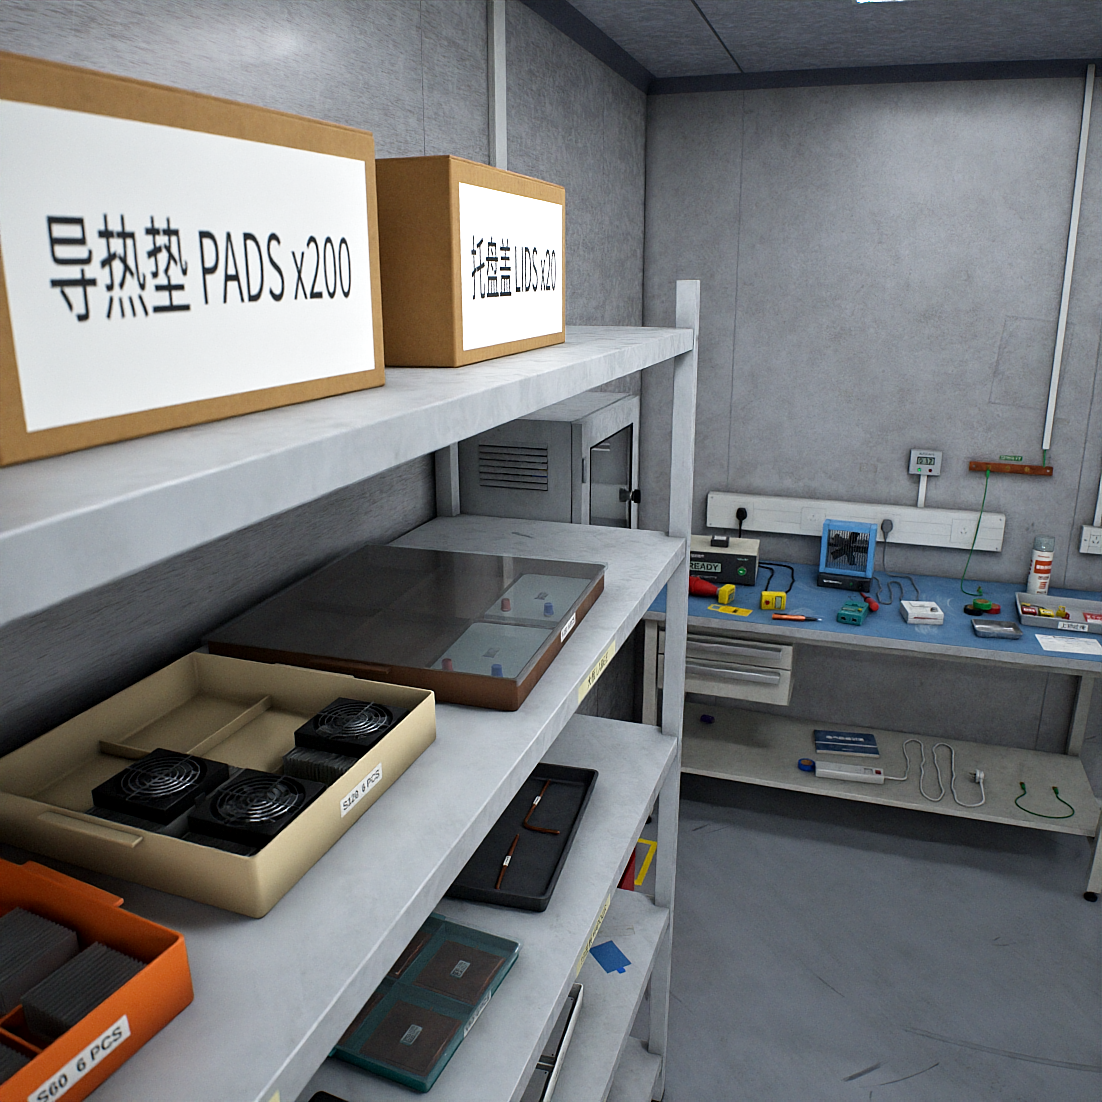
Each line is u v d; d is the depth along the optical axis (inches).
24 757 31.88
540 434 71.65
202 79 42.93
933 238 113.36
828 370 122.00
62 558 14.05
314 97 51.57
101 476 16.70
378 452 23.10
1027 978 93.49
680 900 107.23
